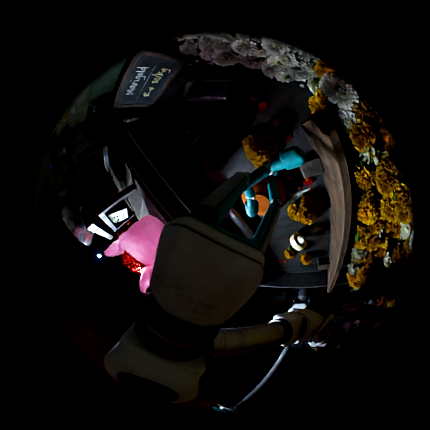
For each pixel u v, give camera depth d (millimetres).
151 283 51
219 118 180
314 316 111
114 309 1069
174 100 161
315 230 248
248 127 174
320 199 193
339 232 129
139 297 2758
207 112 176
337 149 56
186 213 416
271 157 186
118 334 537
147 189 321
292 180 208
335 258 166
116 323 757
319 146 95
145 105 152
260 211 246
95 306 626
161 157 294
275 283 447
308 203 196
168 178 303
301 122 113
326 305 1535
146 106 159
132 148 284
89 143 532
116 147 242
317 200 199
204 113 180
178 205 399
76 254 905
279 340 89
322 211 206
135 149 294
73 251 765
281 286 413
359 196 69
